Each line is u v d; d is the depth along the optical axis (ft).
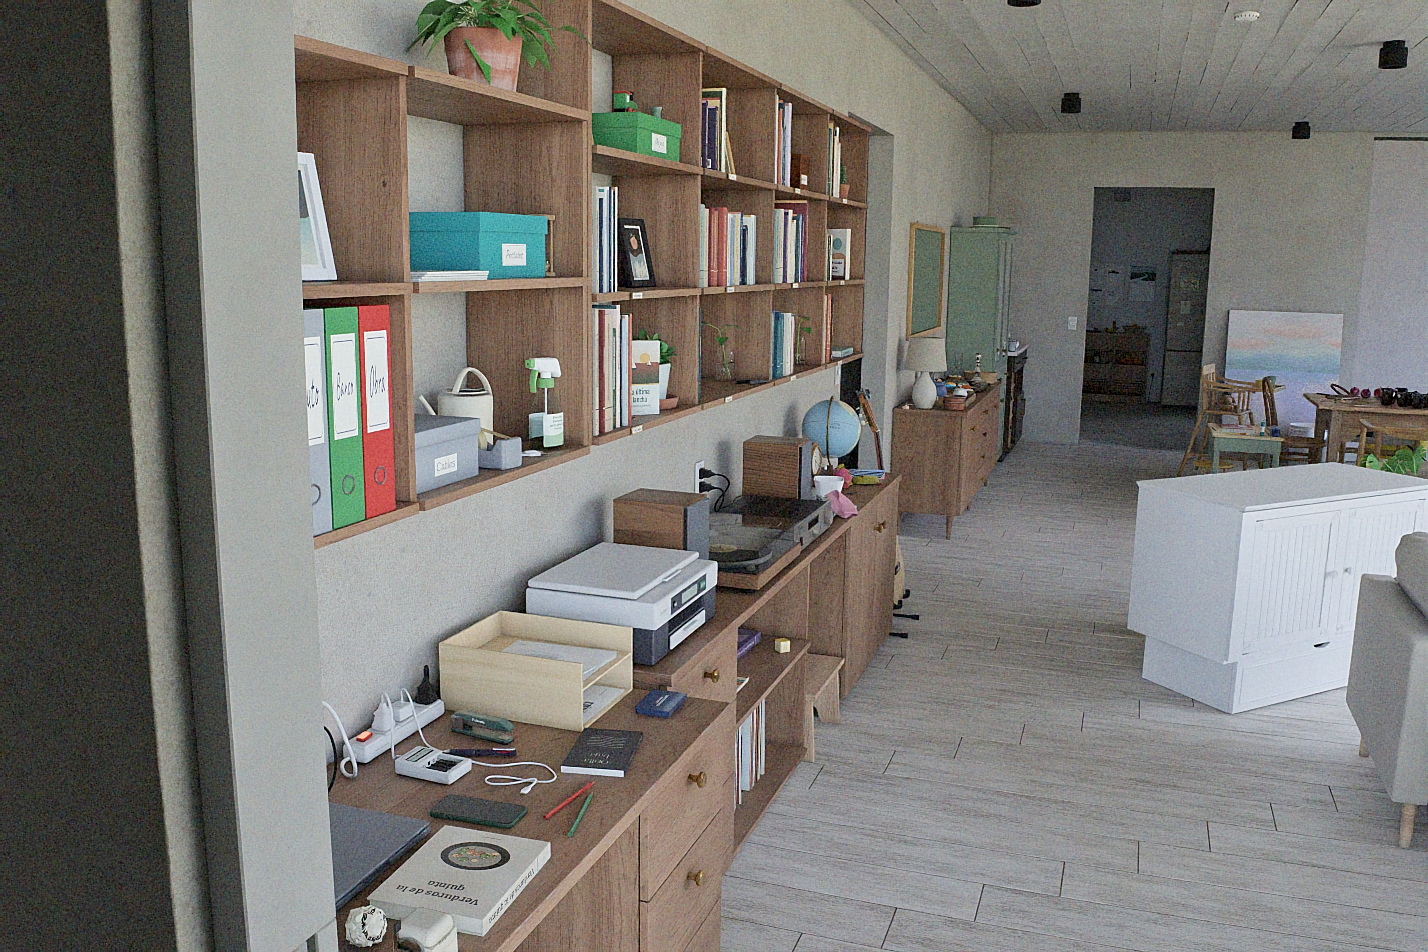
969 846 11.304
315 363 5.349
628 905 7.230
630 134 8.980
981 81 25.728
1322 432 28.769
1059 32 19.961
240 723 3.163
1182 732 14.089
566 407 8.170
